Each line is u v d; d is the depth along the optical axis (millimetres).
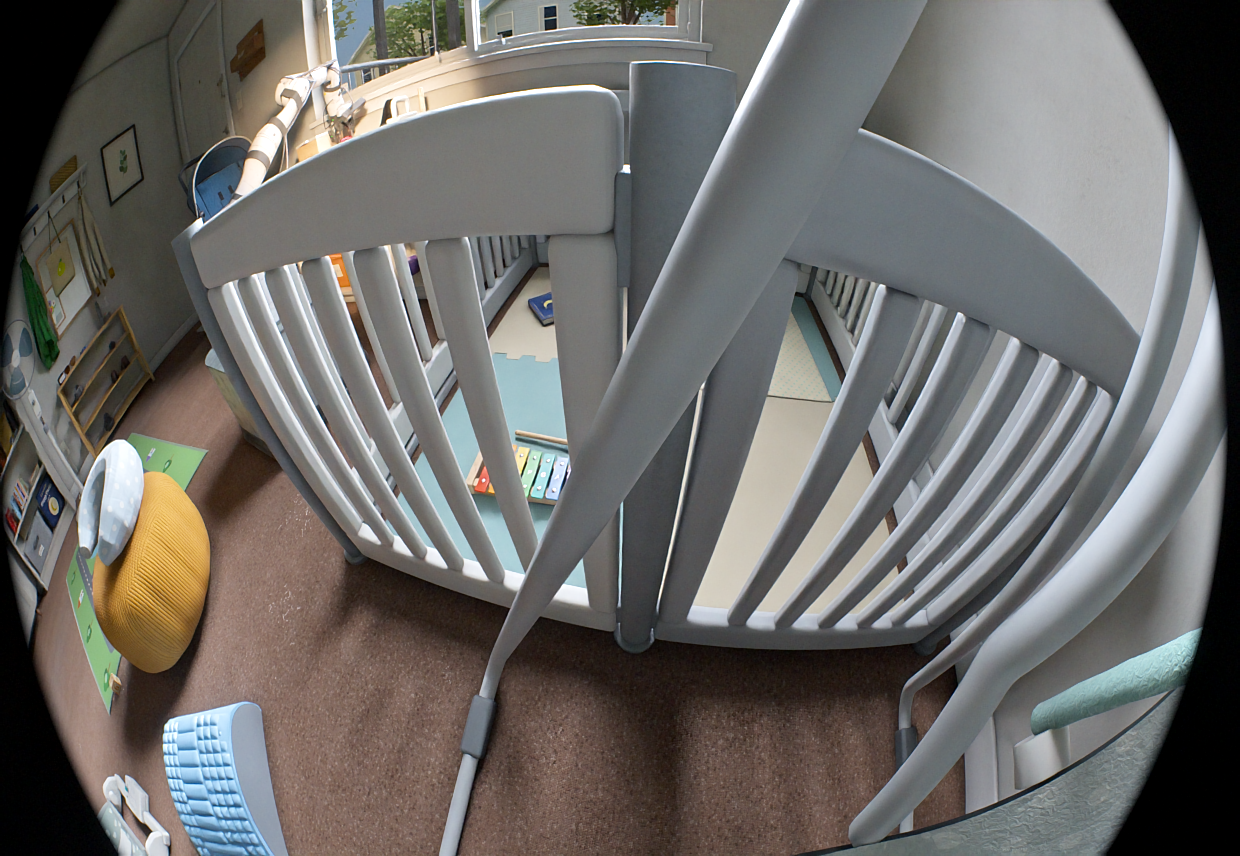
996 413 193
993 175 393
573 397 260
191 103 834
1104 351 106
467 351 258
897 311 176
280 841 231
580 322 221
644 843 361
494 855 337
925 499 280
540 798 404
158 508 372
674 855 345
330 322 262
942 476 257
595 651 561
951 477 246
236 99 955
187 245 213
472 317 243
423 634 562
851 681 488
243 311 306
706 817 381
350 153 165
